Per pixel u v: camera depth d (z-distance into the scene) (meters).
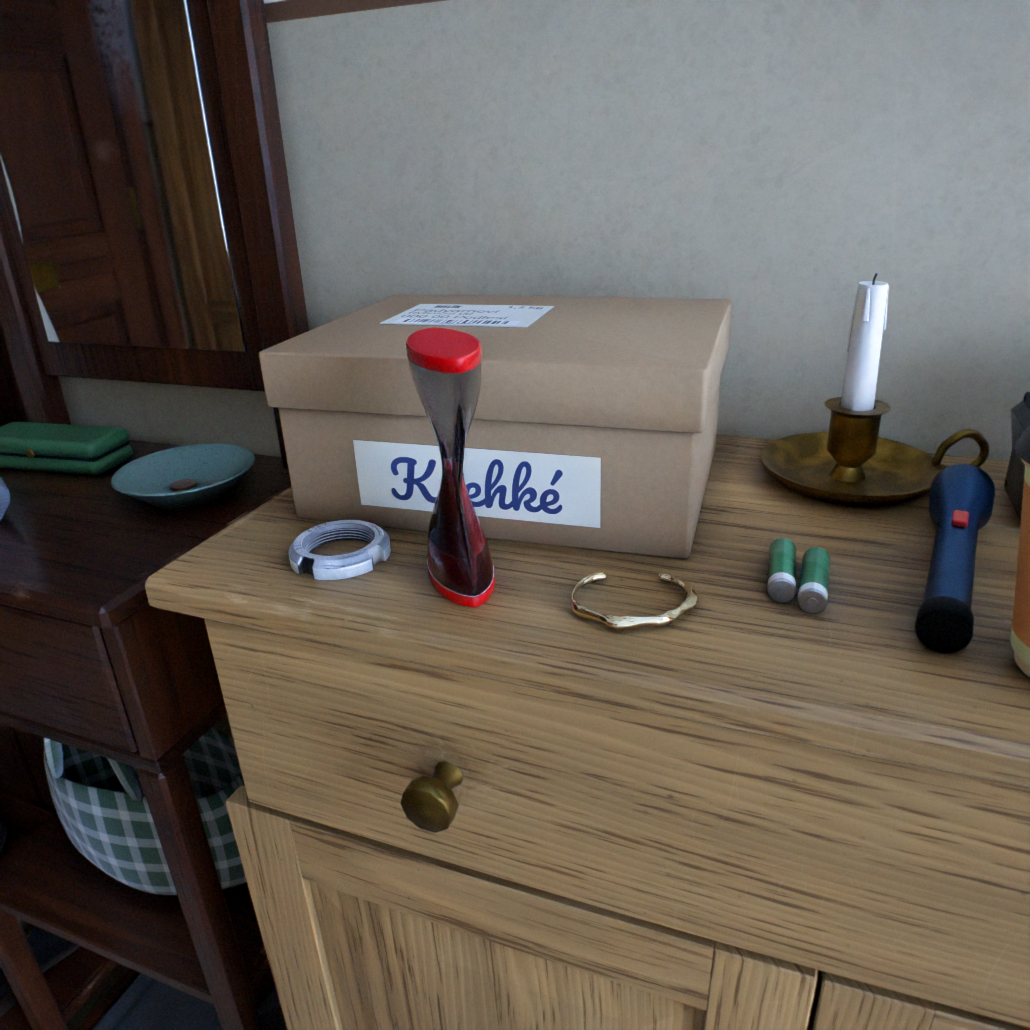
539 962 0.501
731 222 0.603
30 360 0.878
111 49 0.691
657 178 0.610
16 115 0.758
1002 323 0.563
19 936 0.952
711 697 0.353
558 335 0.492
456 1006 0.550
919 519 0.496
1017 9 0.489
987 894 0.355
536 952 0.490
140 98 0.700
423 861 0.496
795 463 0.580
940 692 0.343
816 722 0.338
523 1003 0.519
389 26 0.637
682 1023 0.475
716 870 0.408
